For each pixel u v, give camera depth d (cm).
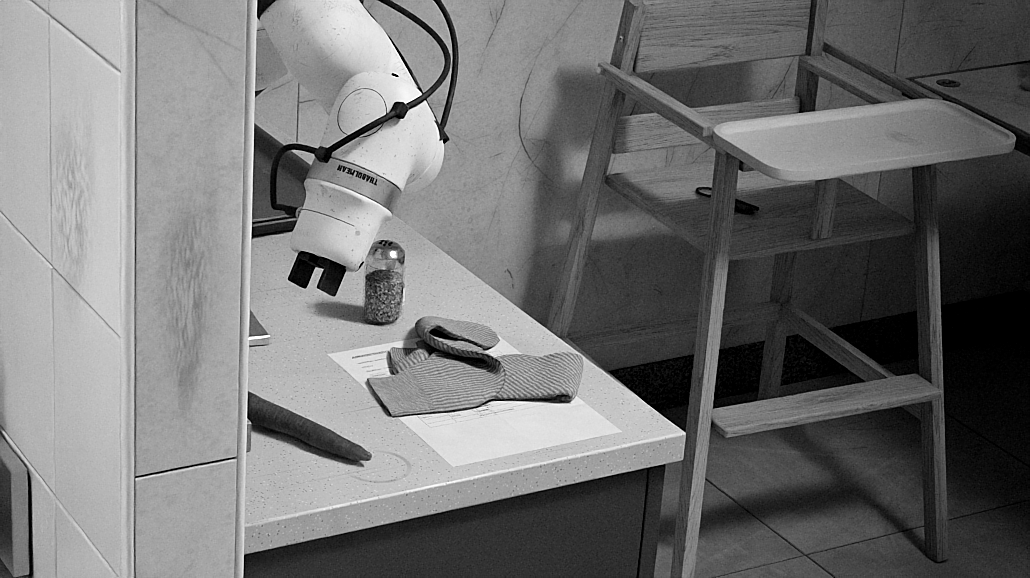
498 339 234.4
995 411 434.0
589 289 413.5
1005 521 395.7
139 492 173.8
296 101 373.1
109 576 179.2
